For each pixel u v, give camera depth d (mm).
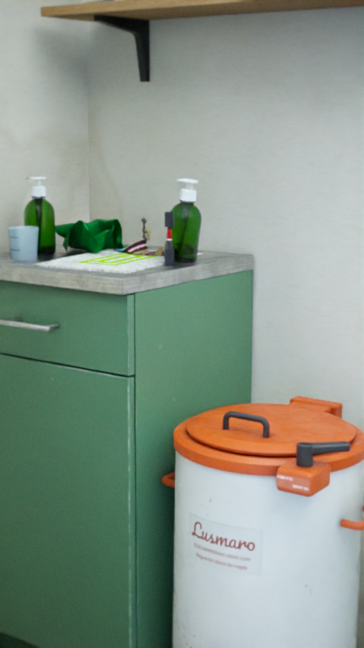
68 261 2104
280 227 2210
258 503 1813
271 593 1841
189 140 2312
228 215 2281
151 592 2088
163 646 2142
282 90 2159
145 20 2315
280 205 2202
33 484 2149
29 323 2031
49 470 2116
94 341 1993
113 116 2426
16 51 2271
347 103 2078
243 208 2256
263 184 2218
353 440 1921
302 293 2202
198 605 1905
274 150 2191
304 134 2144
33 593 2197
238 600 1855
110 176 2457
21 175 2324
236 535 1834
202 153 2297
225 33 2218
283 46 2142
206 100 2270
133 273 1974
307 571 1843
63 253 2260
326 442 1766
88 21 2357
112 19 2231
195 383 2126
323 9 2079
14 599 2235
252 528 1824
